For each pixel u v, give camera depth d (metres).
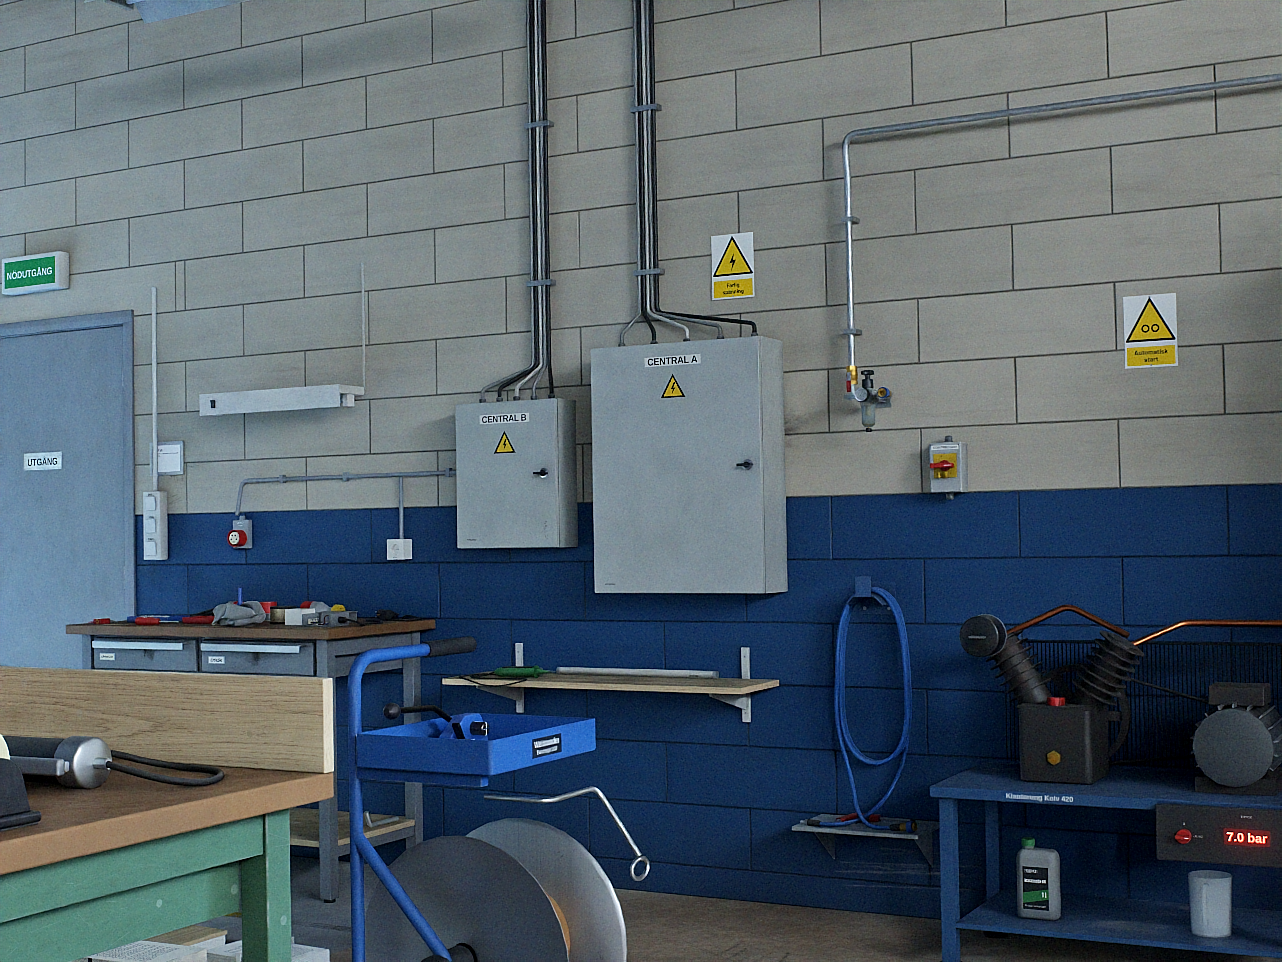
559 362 5.734
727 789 5.408
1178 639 4.744
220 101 6.486
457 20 5.960
